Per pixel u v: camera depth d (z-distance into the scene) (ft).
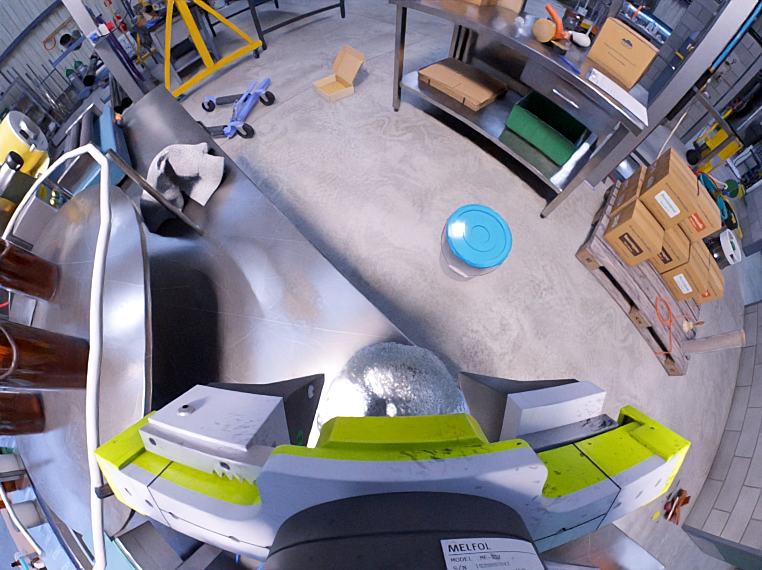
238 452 0.164
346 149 4.759
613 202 4.014
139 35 5.430
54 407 0.438
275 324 0.988
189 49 6.033
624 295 3.832
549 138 3.505
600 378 3.453
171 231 1.120
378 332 0.985
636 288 3.459
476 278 3.984
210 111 5.359
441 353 3.643
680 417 3.023
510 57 4.110
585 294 3.912
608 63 2.128
